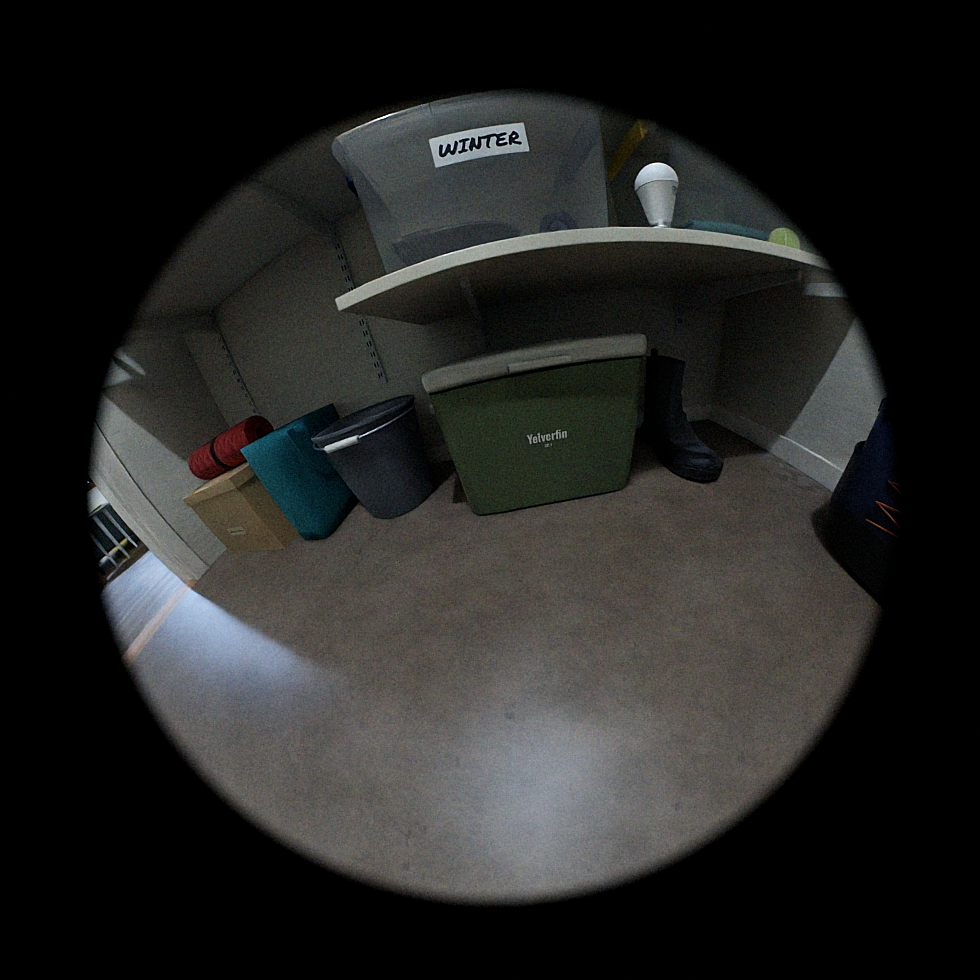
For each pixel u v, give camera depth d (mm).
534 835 120
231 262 333
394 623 341
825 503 291
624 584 316
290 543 599
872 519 143
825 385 281
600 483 474
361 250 451
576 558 376
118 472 324
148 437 418
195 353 540
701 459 426
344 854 104
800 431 370
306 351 597
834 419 279
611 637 262
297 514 529
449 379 350
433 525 530
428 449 790
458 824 134
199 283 322
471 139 149
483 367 341
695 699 177
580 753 172
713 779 115
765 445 475
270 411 702
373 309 288
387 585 409
